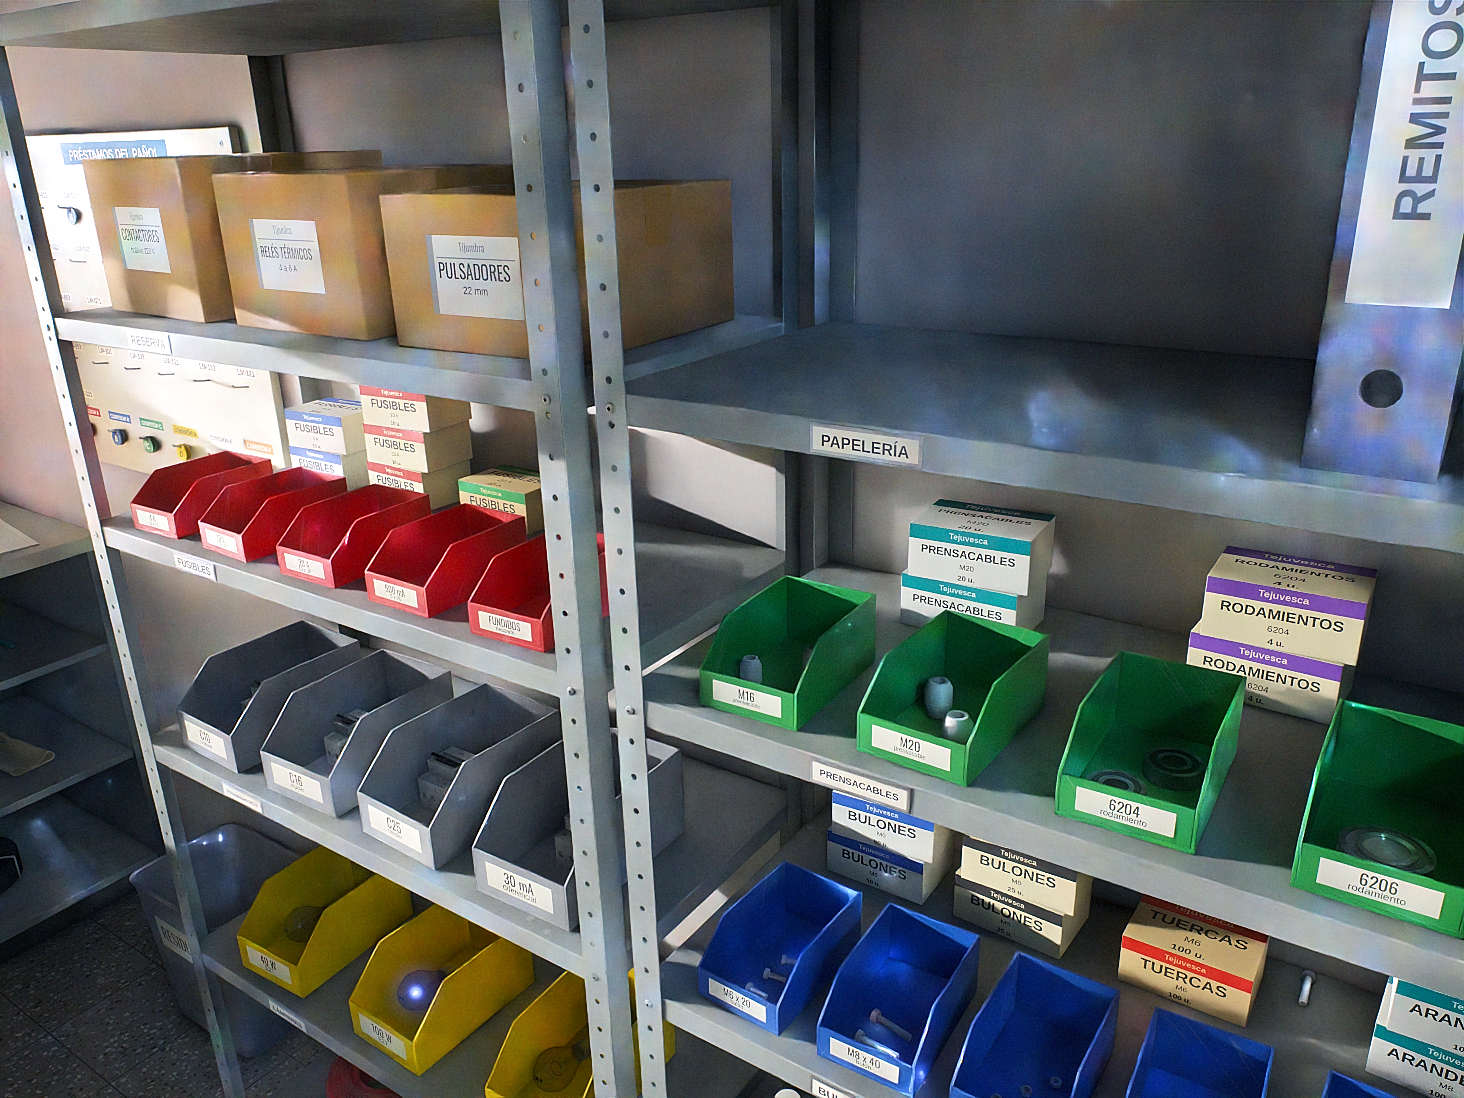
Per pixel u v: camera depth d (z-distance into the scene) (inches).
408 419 62.99
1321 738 38.39
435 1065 64.23
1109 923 50.81
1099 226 43.62
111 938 106.04
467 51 59.08
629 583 40.72
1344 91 37.79
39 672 99.68
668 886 54.14
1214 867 31.92
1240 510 27.89
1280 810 34.46
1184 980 45.63
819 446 34.31
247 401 79.26
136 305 59.43
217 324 55.31
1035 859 47.98
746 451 56.61
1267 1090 41.83
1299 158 39.12
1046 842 34.05
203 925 75.02
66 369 61.55
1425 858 30.85
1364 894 29.91
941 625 41.98
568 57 55.51
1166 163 41.59
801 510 55.78
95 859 111.34
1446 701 40.57
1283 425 31.98
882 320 50.12
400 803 60.69
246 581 56.14
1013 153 44.65
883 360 42.39
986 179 45.57
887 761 37.73
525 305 39.49
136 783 110.13
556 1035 64.29
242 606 89.76
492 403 42.07
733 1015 46.12
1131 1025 45.03
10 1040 94.13
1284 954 48.36
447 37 58.91
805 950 45.42
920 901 52.29
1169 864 32.10
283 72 67.78
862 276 50.03
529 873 51.48
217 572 57.52
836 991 44.38
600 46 34.42
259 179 50.18
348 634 80.80
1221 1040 40.93
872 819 52.40
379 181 48.36
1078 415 33.67
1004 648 41.10
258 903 72.55
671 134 53.46
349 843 58.23
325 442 68.05
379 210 48.62
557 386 39.79
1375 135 25.11
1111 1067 43.06
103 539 63.60
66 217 85.71
